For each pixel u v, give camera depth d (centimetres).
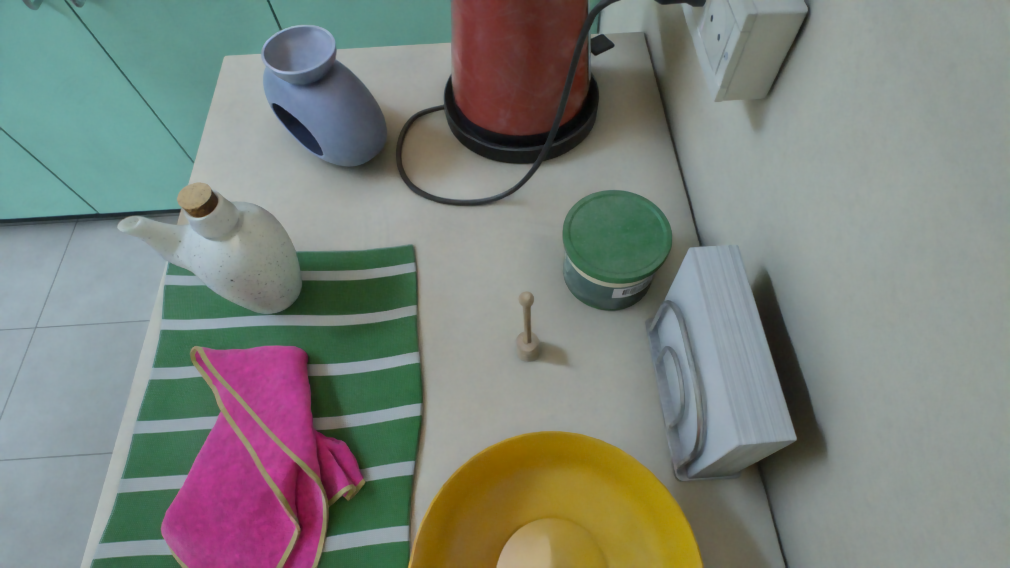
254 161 62.4
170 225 44.7
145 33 97.5
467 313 52.7
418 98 66.7
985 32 22.3
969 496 24.6
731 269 39.6
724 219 50.0
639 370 49.6
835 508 35.2
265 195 60.1
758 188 43.0
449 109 62.8
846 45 31.1
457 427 47.5
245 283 45.1
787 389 40.4
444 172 61.1
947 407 25.5
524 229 57.2
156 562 42.8
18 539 113.7
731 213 48.4
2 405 127.5
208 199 40.6
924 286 26.5
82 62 101.9
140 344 134.1
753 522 43.4
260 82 68.6
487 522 42.3
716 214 51.8
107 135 117.8
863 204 30.6
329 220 58.3
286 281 48.5
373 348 50.9
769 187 41.2
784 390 40.9
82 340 135.0
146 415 48.2
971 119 23.2
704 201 54.7
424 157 62.2
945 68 24.4
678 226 56.9
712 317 37.8
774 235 40.9
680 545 38.4
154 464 46.3
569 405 48.2
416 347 50.7
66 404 127.3
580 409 48.0
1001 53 21.7
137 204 138.4
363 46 102.5
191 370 50.1
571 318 52.2
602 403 48.2
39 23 94.7
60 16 93.8
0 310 139.5
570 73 46.6
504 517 42.8
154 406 48.6
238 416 46.3
